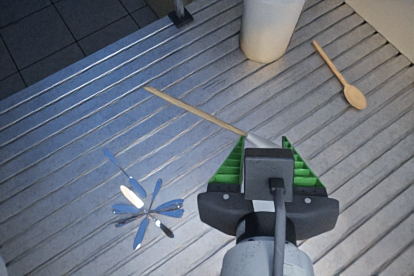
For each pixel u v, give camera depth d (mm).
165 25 833
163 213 613
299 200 266
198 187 668
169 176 667
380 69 767
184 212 636
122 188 613
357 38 806
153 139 701
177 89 753
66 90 757
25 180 668
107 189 657
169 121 721
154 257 602
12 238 629
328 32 816
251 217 253
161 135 705
